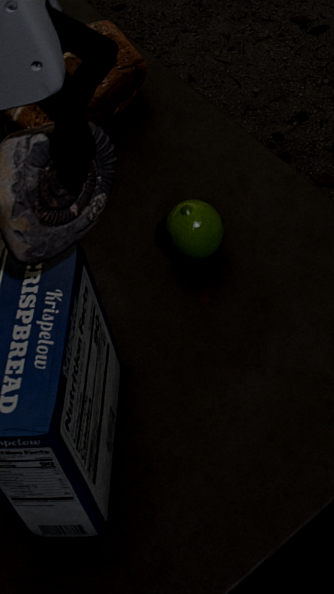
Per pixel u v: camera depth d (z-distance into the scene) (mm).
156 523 621
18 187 484
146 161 881
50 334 548
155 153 887
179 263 783
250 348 710
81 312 589
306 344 706
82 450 567
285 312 730
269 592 679
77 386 565
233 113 2285
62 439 523
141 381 703
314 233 785
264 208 814
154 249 799
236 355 708
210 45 2502
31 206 493
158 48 2528
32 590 600
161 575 595
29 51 414
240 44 2485
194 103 933
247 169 853
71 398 549
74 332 567
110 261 796
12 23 404
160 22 2616
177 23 2600
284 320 725
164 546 608
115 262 794
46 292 572
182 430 668
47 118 855
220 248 788
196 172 860
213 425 667
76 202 518
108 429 650
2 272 589
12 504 578
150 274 779
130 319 748
